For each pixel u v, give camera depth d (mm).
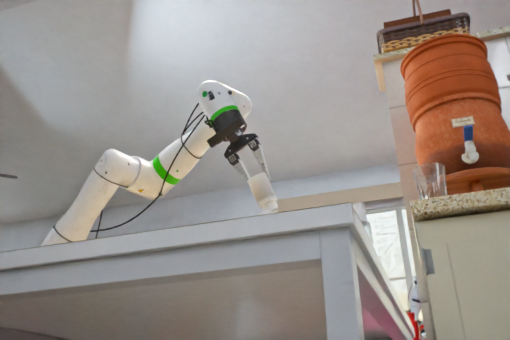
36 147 4860
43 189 5748
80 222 1725
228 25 3397
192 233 868
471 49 1334
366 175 5375
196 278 878
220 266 836
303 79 3963
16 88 3991
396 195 5034
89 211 1725
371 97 4209
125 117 4409
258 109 4338
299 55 3697
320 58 3733
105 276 902
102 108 4273
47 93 4061
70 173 5389
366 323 1665
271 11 3288
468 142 1172
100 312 1396
